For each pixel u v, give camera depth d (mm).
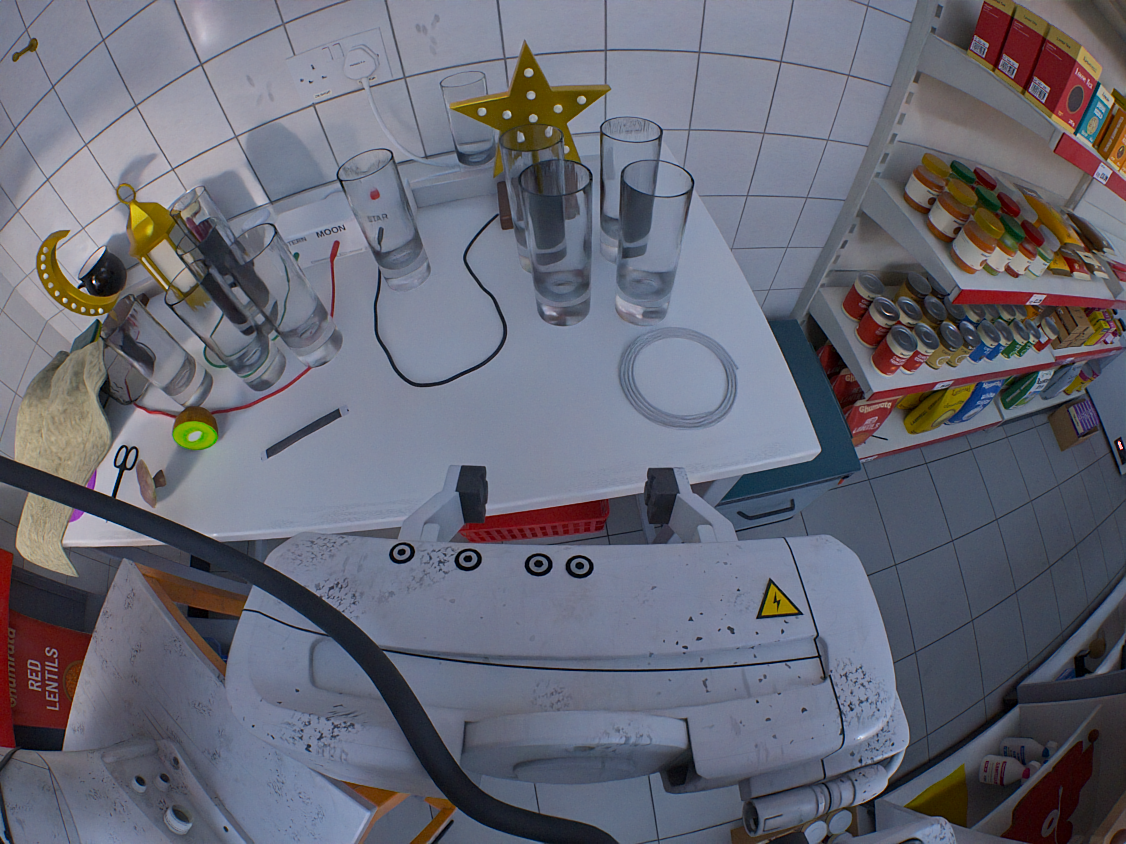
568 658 107
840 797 77
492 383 428
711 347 434
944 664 963
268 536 380
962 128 548
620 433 398
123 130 386
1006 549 1092
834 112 599
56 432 375
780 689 97
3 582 292
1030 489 1177
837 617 111
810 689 94
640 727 81
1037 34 183
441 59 494
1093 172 257
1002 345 807
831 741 82
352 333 470
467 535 1248
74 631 487
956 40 374
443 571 125
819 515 1234
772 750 82
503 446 398
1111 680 402
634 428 400
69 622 568
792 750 82
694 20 466
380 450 402
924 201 604
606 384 422
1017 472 1218
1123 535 970
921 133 585
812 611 113
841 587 119
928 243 593
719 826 848
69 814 85
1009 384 1186
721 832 839
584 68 539
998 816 374
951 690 917
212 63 375
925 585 1092
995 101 323
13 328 496
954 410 1051
